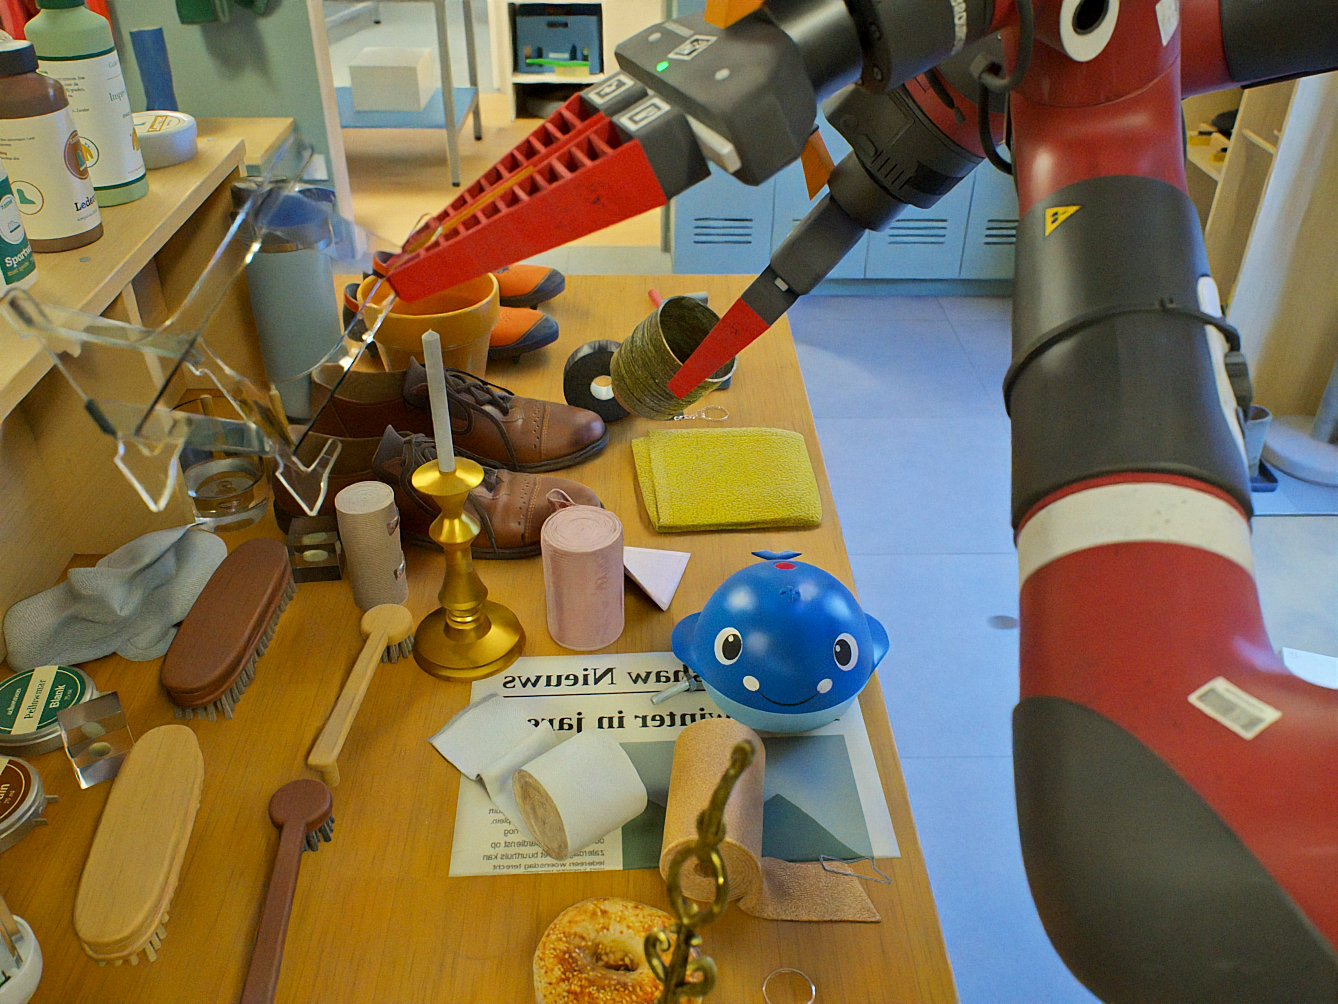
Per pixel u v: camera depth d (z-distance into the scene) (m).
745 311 0.797
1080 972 0.367
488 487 0.992
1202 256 0.510
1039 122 0.574
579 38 5.091
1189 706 0.365
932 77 0.710
